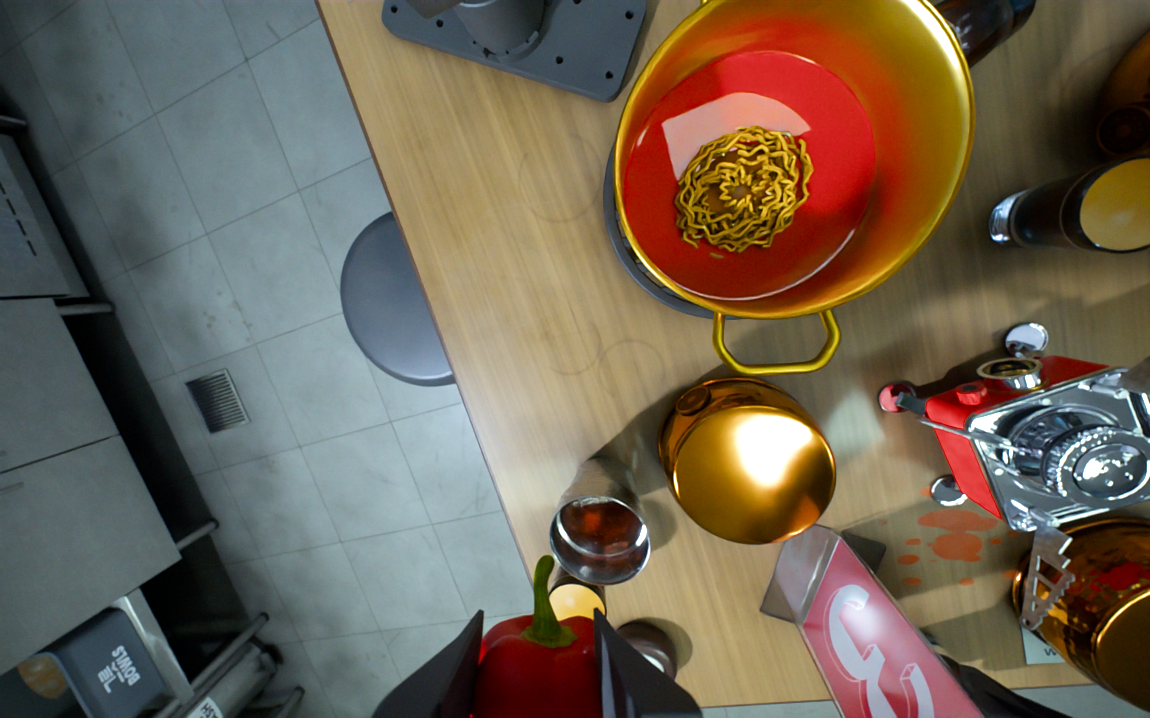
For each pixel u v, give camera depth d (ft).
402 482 4.289
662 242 0.872
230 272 4.170
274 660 5.202
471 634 0.539
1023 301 0.866
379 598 4.673
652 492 1.112
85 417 3.968
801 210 0.811
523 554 1.231
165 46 3.807
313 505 4.581
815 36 0.699
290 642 5.095
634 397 1.069
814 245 0.819
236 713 4.721
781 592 1.100
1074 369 0.754
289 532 4.730
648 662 0.469
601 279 1.024
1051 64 0.782
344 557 4.648
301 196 3.851
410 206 1.079
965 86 0.568
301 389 4.295
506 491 1.198
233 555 4.978
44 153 4.310
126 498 4.086
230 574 5.054
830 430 0.993
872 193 0.780
